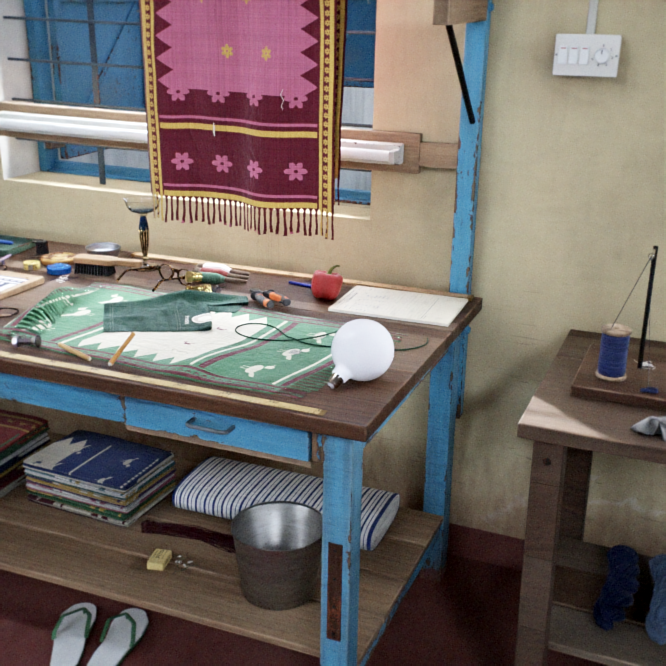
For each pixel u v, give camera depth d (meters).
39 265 2.661
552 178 2.366
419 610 2.546
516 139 2.371
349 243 2.627
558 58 2.239
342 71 2.198
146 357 2.037
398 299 2.423
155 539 2.464
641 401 1.977
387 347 1.882
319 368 1.993
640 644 2.121
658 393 1.986
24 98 2.985
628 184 2.303
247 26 2.206
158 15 2.269
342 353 1.876
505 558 2.735
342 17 2.164
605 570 2.384
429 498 2.598
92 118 2.775
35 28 3.011
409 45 2.404
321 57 2.157
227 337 2.162
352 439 1.751
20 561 2.367
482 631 2.469
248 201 2.321
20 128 2.799
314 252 2.676
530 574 2.013
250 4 2.184
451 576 2.695
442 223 2.508
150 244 2.878
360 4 5.642
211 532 2.506
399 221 2.552
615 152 2.293
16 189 3.006
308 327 2.233
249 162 2.288
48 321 2.208
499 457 2.648
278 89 2.196
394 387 1.905
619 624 2.185
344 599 1.916
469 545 2.768
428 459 2.563
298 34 2.155
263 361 2.025
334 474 1.837
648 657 2.081
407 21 2.388
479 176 2.434
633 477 2.518
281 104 2.208
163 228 2.844
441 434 2.525
